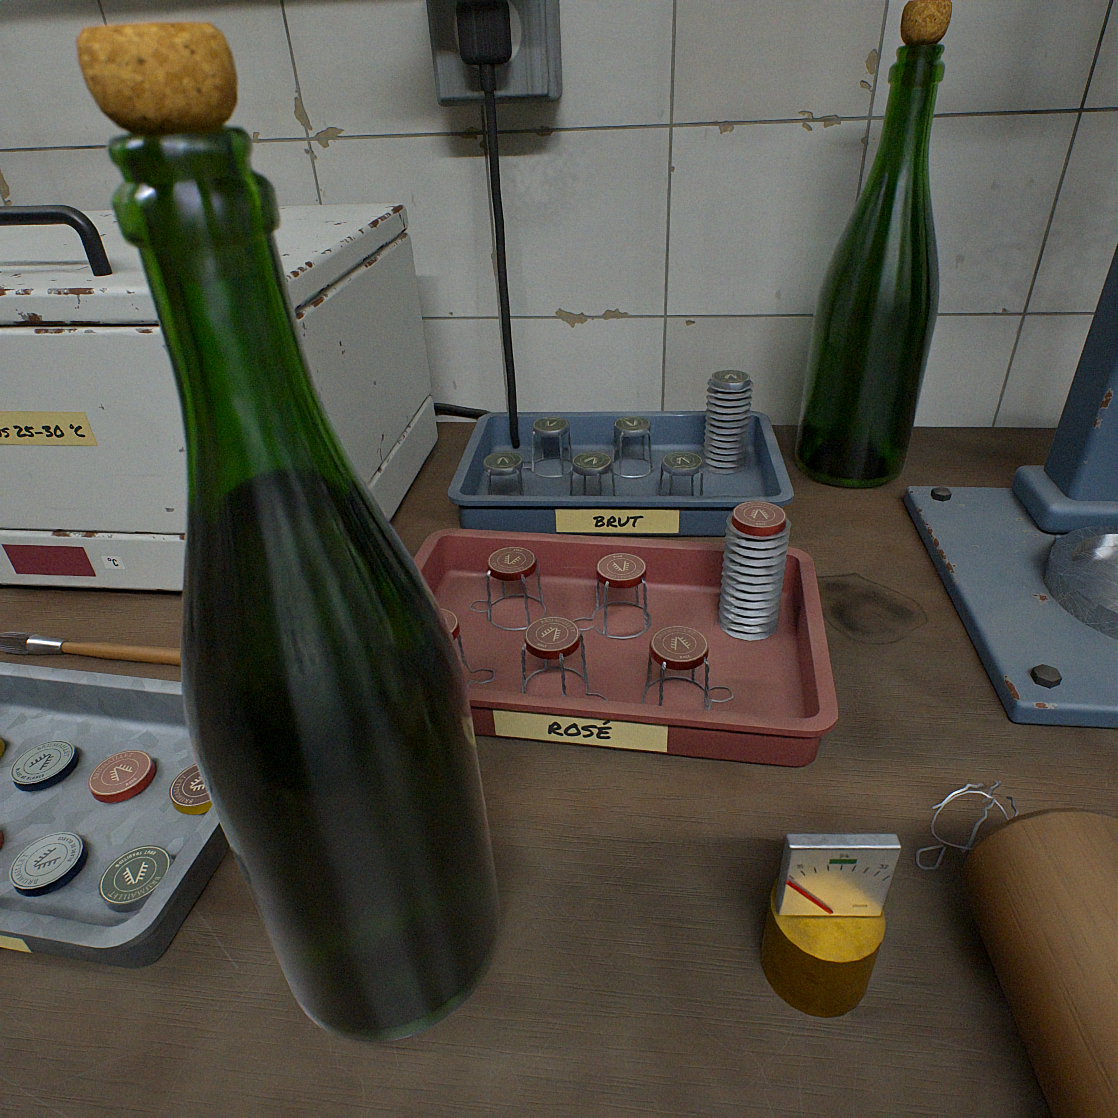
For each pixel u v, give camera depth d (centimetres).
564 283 71.0
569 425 69.9
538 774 40.1
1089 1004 24.2
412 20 61.4
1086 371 51.0
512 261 70.5
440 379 77.6
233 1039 29.9
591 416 69.3
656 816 37.7
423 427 67.6
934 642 47.3
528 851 36.3
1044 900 27.0
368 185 68.5
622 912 33.6
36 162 70.8
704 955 31.9
